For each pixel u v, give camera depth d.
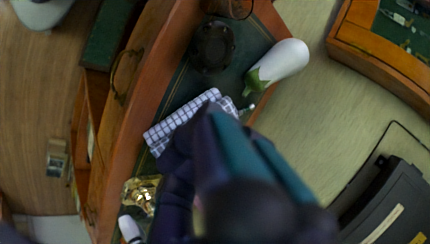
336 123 0.377
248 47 0.310
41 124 0.814
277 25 0.325
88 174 0.733
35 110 0.748
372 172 0.301
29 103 0.701
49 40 0.637
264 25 0.302
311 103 0.424
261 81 0.315
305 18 0.446
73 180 0.970
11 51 0.485
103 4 0.591
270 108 0.500
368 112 0.326
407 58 0.203
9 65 0.508
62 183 1.113
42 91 0.738
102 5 0.591
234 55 0.300
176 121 0.265
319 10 0.417
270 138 0.489
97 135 0.393
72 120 0.877
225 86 0.332
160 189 0.064
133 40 0.300
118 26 0.695
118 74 0.326
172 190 0.063
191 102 0.277
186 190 0.066
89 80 0.641
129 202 0.329
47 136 0.877
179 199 0.059
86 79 0.633
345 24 0.296
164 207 0.054
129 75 0.283
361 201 0.277
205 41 0.231
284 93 0.476
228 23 0.252
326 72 0.403
